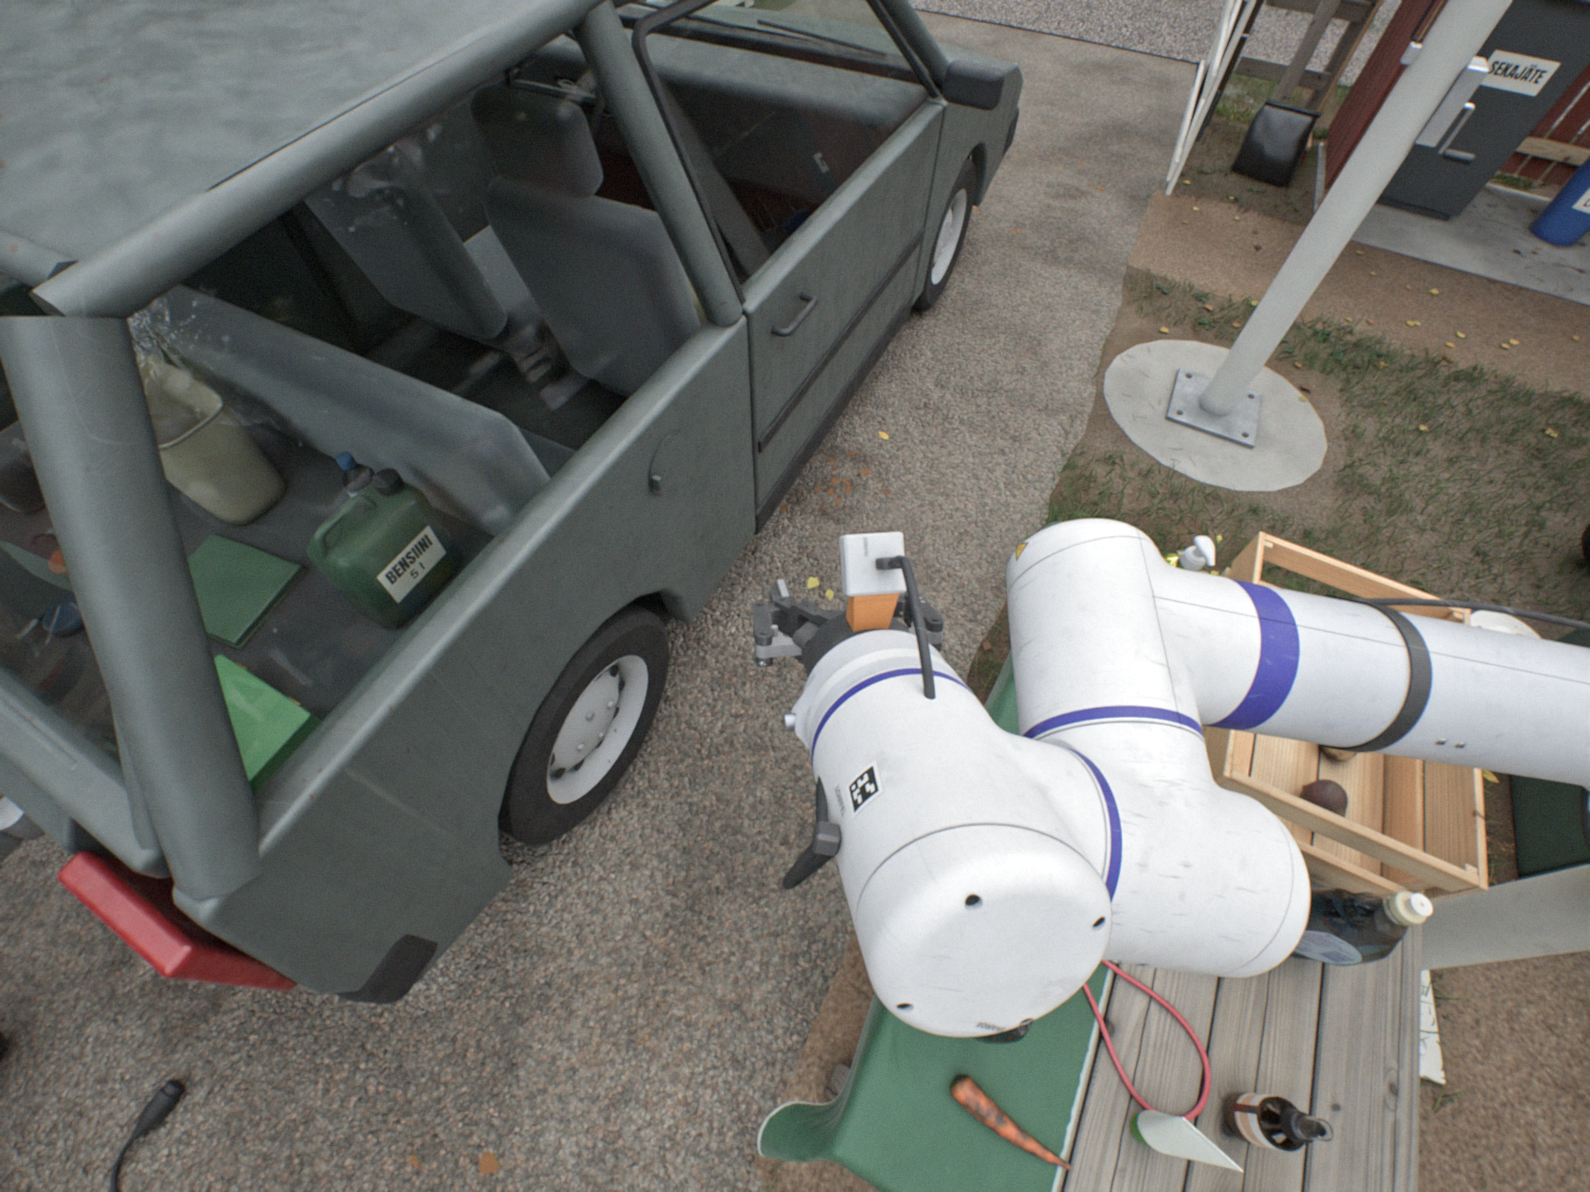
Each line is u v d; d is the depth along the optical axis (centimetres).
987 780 27.8
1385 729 41.1
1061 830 26.4
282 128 67.1
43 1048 138.5
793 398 171.9
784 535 218.1
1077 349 272.2
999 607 203.7
